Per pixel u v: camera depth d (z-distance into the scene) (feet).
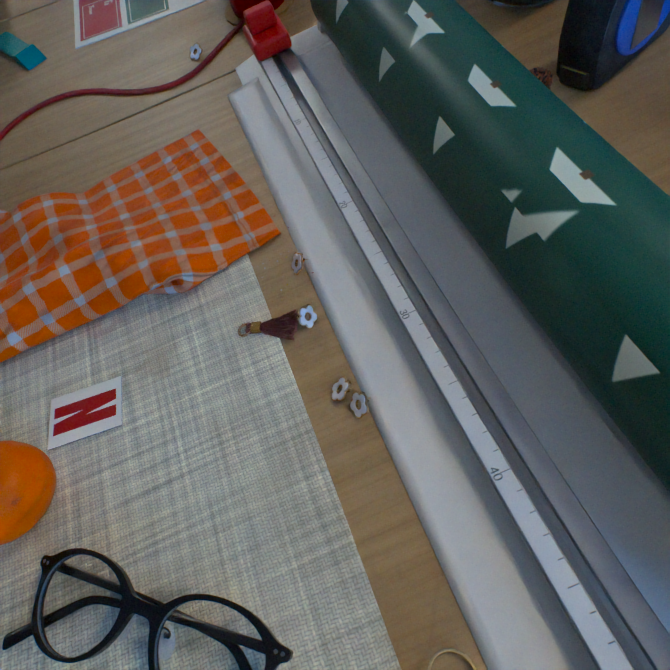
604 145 0.916
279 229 1.323
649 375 0.727
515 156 0.932
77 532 1.021
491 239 0.966
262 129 1.524
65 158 1.674
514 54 1.447
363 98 1.468
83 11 2.118
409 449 0.957
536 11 1.513
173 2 2.014
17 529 0.988
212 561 0.935
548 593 0.793
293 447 1.008
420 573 0.858
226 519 0.967
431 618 0.825
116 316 1.285
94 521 1.025
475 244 1.135
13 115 1.861
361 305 1.136
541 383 0.949
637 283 0.758
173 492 1.018
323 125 1.394
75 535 1.019
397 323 1.084
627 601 0.737
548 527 0.833
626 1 1.185
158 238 1.310
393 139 1.359
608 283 0.781
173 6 2.000
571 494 0.815
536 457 0.853
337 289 1.177
